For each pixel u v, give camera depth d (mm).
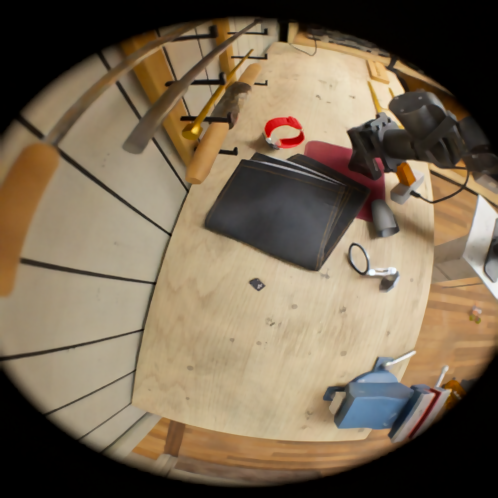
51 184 141
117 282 285
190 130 229
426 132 186
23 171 66
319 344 348
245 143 431
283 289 370
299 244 366
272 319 361
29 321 139
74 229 187
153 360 354
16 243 71
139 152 159
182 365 351
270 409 325
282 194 392
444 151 197
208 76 315
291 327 357
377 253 373
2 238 63
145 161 268
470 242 371
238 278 377
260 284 372
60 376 172
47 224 151
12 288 72
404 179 322
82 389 209
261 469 961
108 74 85
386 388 270
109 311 275
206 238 393
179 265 386
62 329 185
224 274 380
